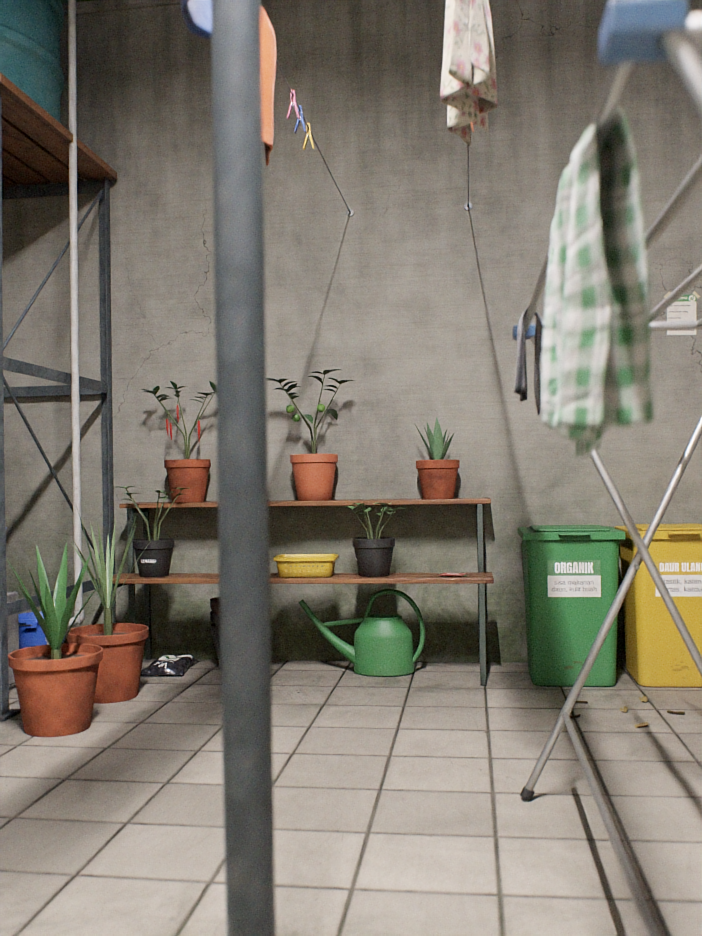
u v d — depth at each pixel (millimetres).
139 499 3602
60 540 3647
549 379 1031
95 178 3565
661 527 3009
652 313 1730
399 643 3202
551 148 3385
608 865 1615
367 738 2444
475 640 3422
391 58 3467
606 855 1658
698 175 911
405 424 3459
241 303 827
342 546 3491
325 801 1971
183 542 3577
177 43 3583
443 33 3440
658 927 1386
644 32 596
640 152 3341
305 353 3512
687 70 595
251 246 831
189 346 3575
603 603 2967
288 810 1920
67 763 2261
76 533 3172
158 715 2718
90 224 3632
